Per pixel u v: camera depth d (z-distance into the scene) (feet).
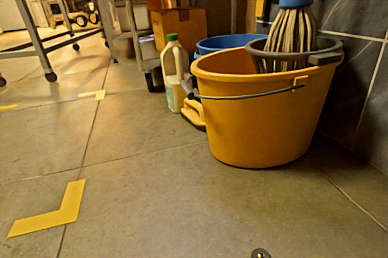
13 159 2.452
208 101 1.778
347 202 1.591
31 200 1.897
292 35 1.659
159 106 3.285
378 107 1.729
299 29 1.664
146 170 2.089
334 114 2.153
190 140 2.448
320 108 1.833
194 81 4.075
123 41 8.876
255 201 1.673
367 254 1.284
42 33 15.167
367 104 1.810
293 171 1.902
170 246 1.434
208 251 1.383
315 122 1.893
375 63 1.685
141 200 1.783
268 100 1.581
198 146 2.338
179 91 2.865
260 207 1.623
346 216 1.499
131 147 2.438
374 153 1.835
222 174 1.950
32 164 2.339
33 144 2.687
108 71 5.219
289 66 1.655
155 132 2.662
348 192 1.664
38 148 2.599
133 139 2.574
